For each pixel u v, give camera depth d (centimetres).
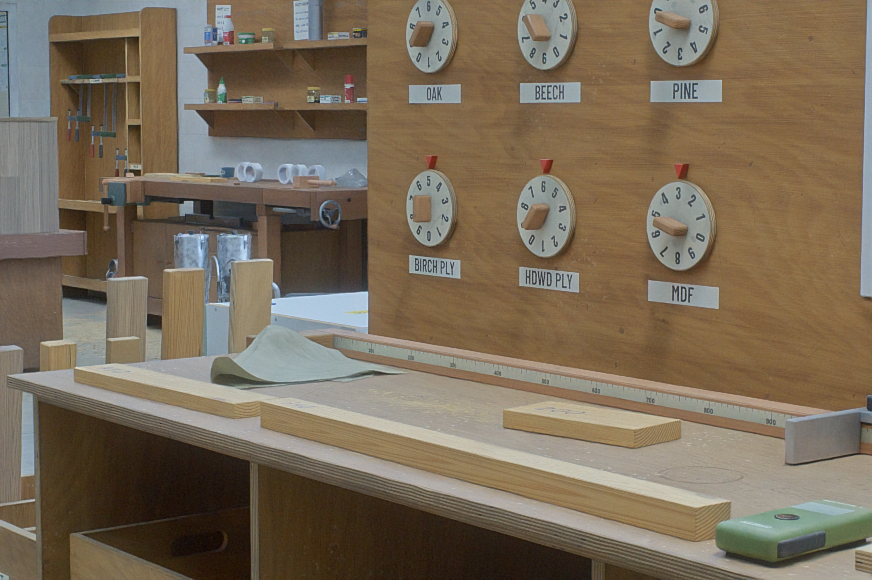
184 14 1131.2
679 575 156.5
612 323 253.0
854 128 217.6
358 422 204.4
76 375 255.7
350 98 977.7
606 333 254.1
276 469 217.3
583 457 200.5
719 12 233.7
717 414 219.5
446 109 279.6
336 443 206.7
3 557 298.8
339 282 986.0
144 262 1059.2
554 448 205.9
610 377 236.7
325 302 395.6
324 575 222.8
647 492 167.0
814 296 224.1
